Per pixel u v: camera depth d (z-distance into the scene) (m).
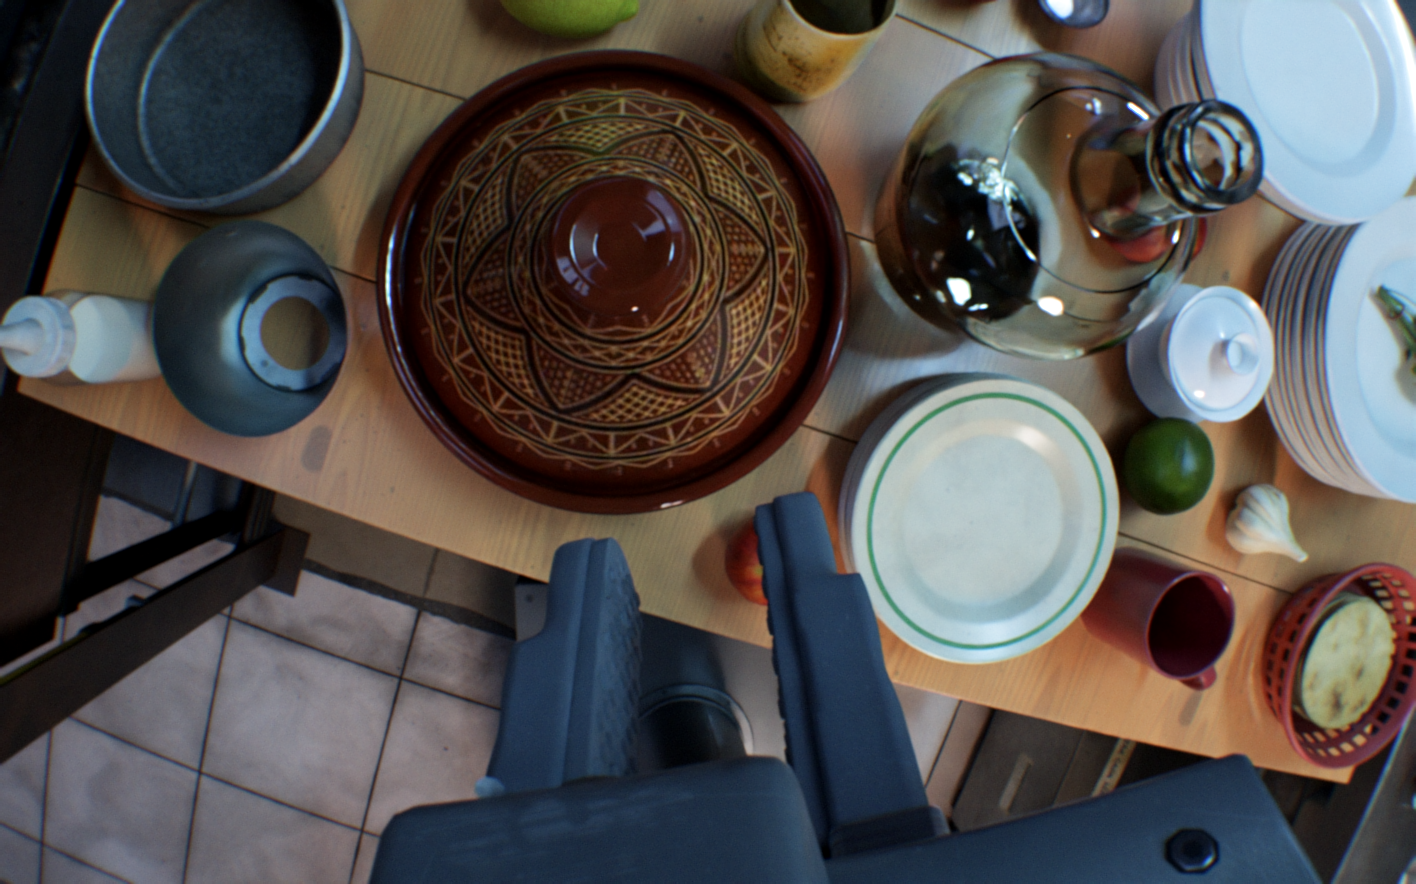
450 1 0.569
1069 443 0.604
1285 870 0.060
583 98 0.517
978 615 0.608
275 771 1.464
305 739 1.468
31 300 0.413
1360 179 0.523
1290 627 0.666
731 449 0.571
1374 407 0.605
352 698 1.475
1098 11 0.610
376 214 0.575
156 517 1.401
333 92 0.498
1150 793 0.071
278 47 0.551
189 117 0.545
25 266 0.582
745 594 0.583
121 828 1.425
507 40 0.578
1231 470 0.681
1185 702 0.693
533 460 0.544
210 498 1.302
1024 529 0.614
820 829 0.092
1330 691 0.669
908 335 0.633
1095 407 0.658
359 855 1.497
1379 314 0.600
